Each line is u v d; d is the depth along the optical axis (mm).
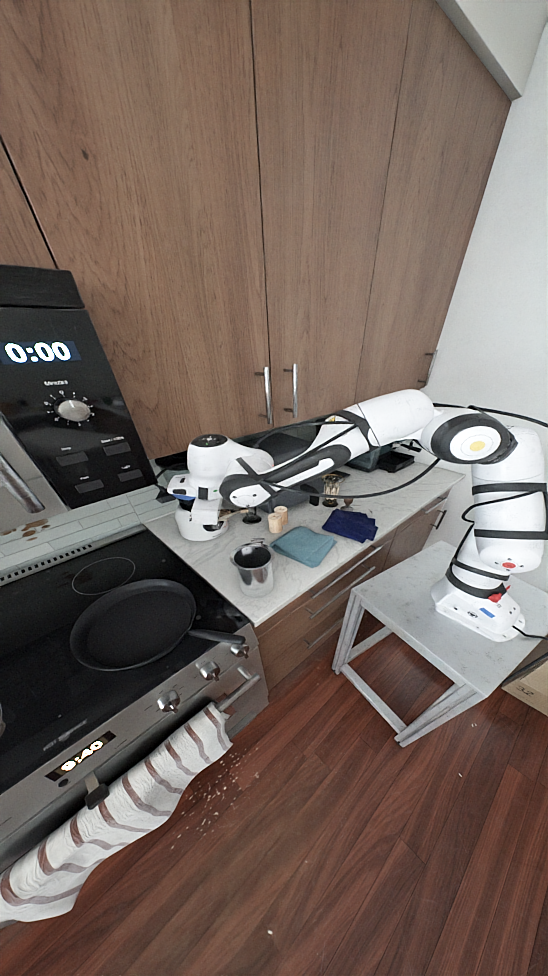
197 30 383
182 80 396
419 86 610
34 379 405
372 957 738
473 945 750
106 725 532
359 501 1207
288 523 1076
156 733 642
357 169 615
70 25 323
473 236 986
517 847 891
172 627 694
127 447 532
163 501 701
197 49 391
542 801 976
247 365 684
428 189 764
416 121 646
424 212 796
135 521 1067
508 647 708
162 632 683
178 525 968
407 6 523
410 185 722
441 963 730
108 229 423
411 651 1439
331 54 487
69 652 648
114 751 559
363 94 549
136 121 389
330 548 934
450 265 991
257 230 551
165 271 492
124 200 418
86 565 892
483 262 1002
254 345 669
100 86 356
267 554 758
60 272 371
